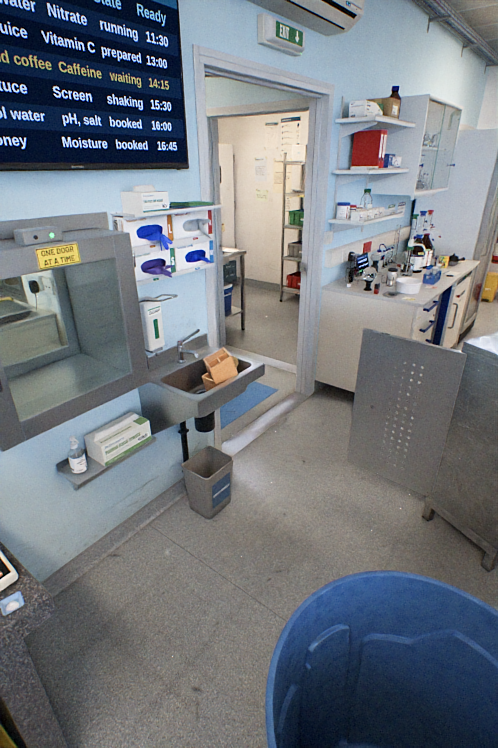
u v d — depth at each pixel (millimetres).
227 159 5705
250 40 1912
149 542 2119
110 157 1458
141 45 1438
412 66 3339
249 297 6041
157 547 2091
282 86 2224
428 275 3136
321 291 3134
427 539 2128
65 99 1291
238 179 6050
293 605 1812
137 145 1528
